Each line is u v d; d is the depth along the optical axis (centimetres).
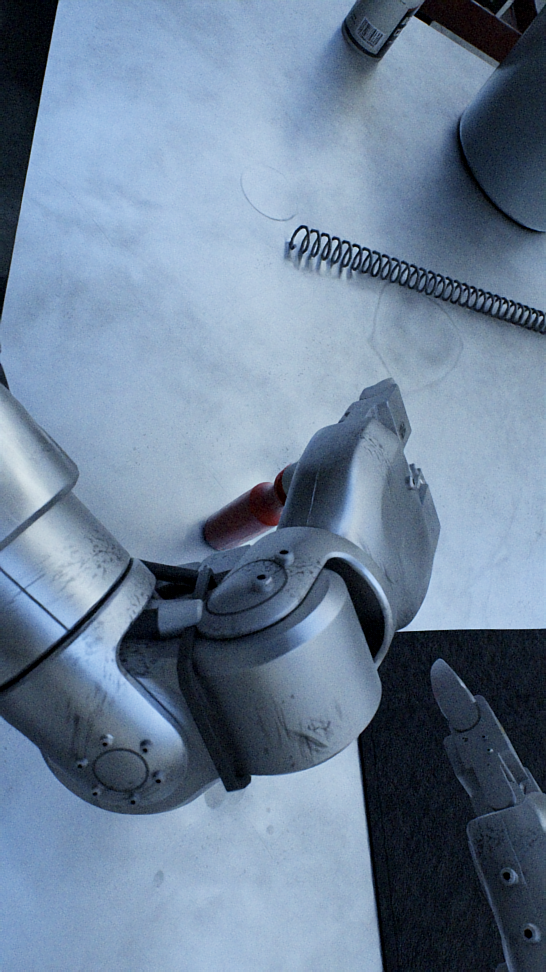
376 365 64.9
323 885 46.7
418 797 52.3
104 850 40.4
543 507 71.3
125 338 51.7
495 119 77.8
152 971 39.7
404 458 28.0
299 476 25.4
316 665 17.5
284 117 69.0
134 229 55.2
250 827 45.3
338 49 77.5
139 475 48.9
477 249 79.5
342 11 80.3
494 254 81.0
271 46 71.4
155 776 18.0
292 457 56.4
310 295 63.2
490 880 23.8
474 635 60.3
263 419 56.1
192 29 66.0
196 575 22.5
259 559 20.5
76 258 51.6
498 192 81.8
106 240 53.5
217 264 58.6
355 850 48.7
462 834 53.3
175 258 56.5
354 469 24.2
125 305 52.6
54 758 18.3
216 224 59.9
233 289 58.6
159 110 60.5
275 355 58.8
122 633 17.8
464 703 31.1
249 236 61.5
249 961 42.7
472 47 272.8
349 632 18.5
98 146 55.9
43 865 38.6
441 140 82.7
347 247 67.9
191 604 19.3
